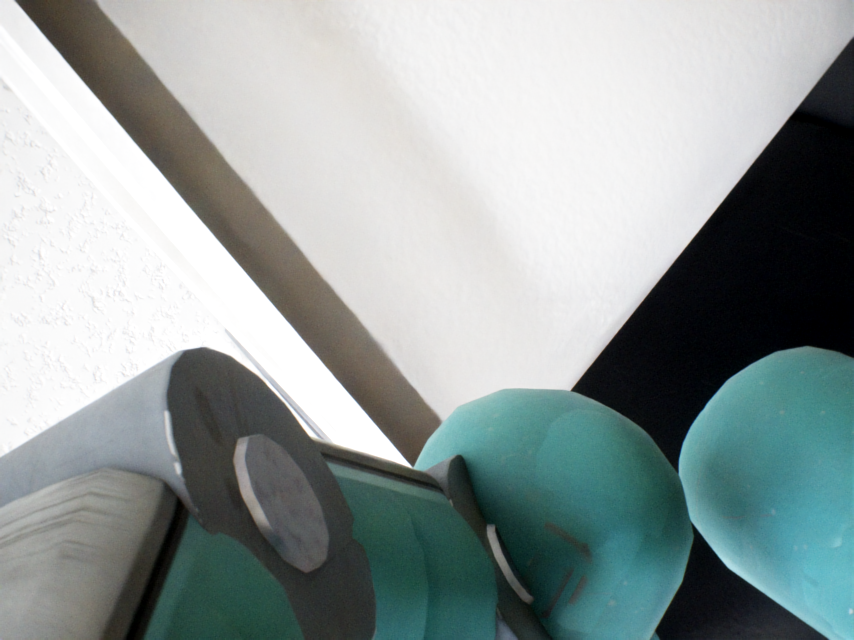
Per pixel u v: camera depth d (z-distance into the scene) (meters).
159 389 0.078
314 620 0.079
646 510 0.113
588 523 0.111
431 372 0.243
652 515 0.113
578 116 0.244
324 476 0.089
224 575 0.072
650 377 0.373
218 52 0.216
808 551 0.128
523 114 0.240
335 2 0.222
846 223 0.383
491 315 0.245
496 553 0.110
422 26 0.229
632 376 0.377
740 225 0.407
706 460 0.137
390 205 0.233
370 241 0.233
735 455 0.134
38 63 0.194
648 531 0.113
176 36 0.213
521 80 0.238
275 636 0.073
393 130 0.231
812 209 0.396
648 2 0.245
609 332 0.266
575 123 0.244
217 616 0.070
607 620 0.113
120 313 0.555
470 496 0.112
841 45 0.276
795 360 0.137
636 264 0.259
